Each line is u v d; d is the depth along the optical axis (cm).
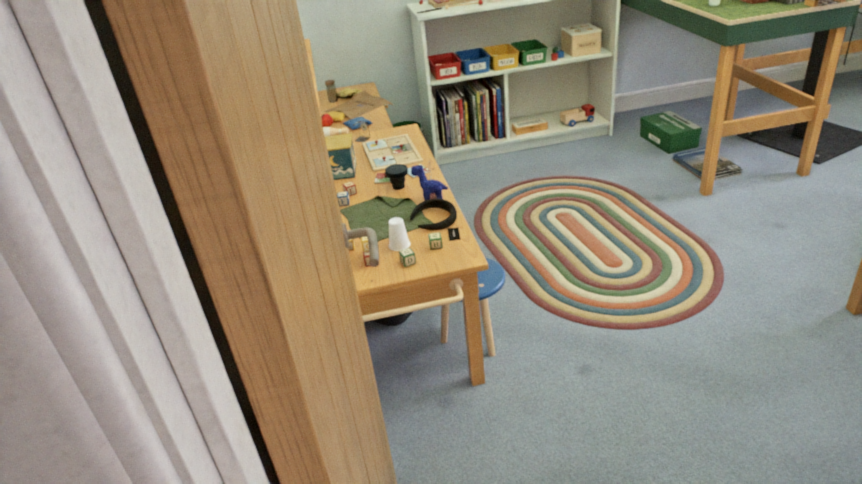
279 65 62.1
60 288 21.0
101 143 22.6
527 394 209.7
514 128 371.6
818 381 202.3
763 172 321.7
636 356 219.7
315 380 47.4
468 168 359.0
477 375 212.8
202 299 74.0
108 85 23.9
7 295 20.2
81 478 24.6
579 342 228.5
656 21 382.3
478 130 362.6
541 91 388.2
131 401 24.5
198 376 28.9
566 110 395.6
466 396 211.6
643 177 329.6
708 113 391.9
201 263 34.5
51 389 22.3
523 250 281.5
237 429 33.2
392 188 233.1
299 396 40.8
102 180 23.3
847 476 173.0
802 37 409.2
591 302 246.0
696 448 185.3
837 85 409.9
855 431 185.0
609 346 225.2
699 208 298.3
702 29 278.9
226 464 32.1
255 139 39.6
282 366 39.3
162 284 26.1
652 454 185.1
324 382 52.7
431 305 182.3
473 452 191.9
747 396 199.9
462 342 234.6
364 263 192.3
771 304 235.8
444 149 363.2
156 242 26.0
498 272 219.6
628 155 353.2
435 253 193.1
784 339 219.7
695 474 178.1
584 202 312.4
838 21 270.7
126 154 24.4
